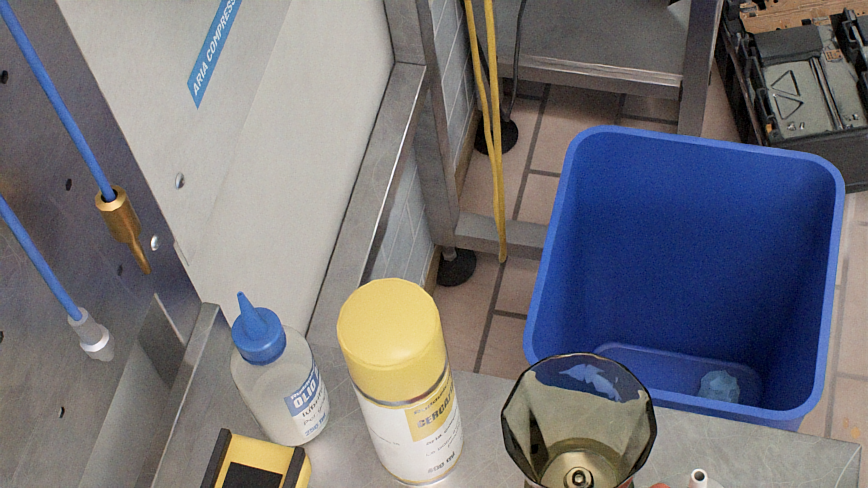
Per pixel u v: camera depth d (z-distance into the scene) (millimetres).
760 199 1587
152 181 881
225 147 999
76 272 796
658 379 1919
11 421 748
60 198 762
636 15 1982
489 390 1004
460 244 1957
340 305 1445
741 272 1724
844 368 1906
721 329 1853
